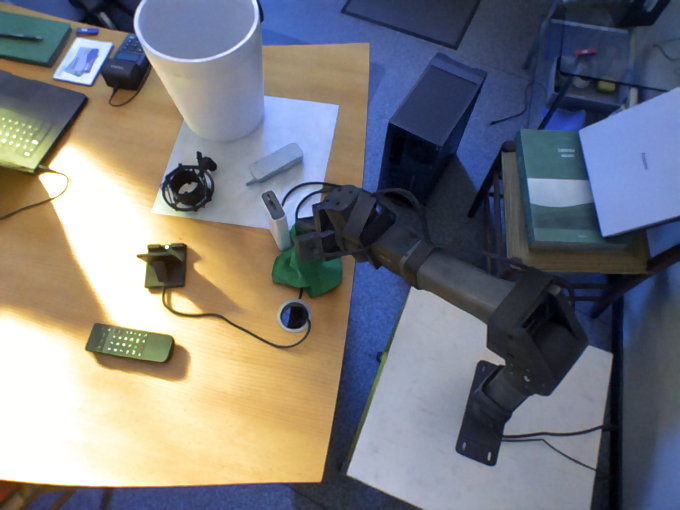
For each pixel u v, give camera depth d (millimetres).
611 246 1357
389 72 2269
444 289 639
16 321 1008
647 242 1406
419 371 977
